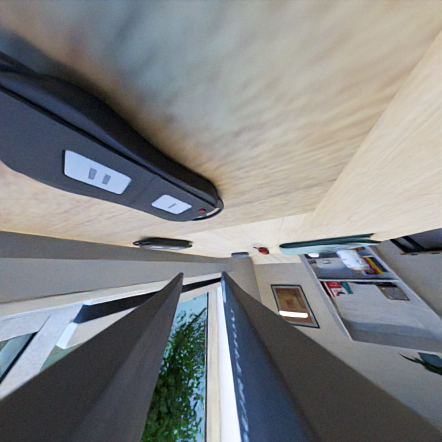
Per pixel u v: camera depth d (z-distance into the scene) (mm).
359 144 61
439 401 942
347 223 194
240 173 77
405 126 56
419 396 981
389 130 58
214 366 627
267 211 133
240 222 163
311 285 1666
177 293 62
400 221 196
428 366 934
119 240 230
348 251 469
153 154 54
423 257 1408
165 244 224
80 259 250
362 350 1209
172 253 506
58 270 220
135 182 59
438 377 994
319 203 120
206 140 56
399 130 58
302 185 91
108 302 287
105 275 277
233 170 74
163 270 422
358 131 55
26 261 195
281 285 1783
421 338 1096
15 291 179
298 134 55
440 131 59
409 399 989
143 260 384
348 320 1343
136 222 148
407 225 221
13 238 199
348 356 1221
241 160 68
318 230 229
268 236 260
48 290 204
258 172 77
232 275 1054
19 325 219
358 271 1380
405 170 84
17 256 197
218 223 163
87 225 151
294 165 72
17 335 215
